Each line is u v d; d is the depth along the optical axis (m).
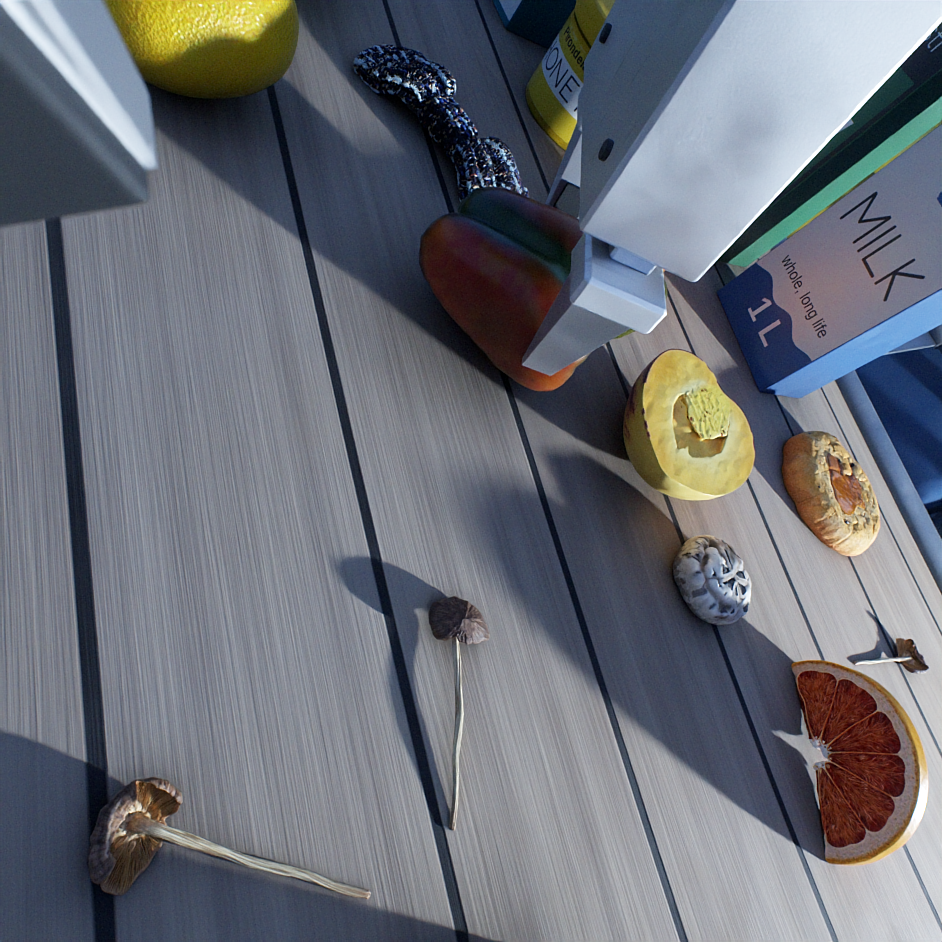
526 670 0.241
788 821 0.289
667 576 0.311
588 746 0.243
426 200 0.324
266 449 0.217
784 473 0.421
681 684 0.286
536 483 0.285
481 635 0.226
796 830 0.290
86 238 0.211
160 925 0.151
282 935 0.163
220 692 0.178
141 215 0.226
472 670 0.227
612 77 0.197
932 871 0.336
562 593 0.267
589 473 0.309
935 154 0.367
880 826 0.280
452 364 0.286
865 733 0.298
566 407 0.320
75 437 0.183
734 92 0.147
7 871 0.140
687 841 0.251
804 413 0.486
